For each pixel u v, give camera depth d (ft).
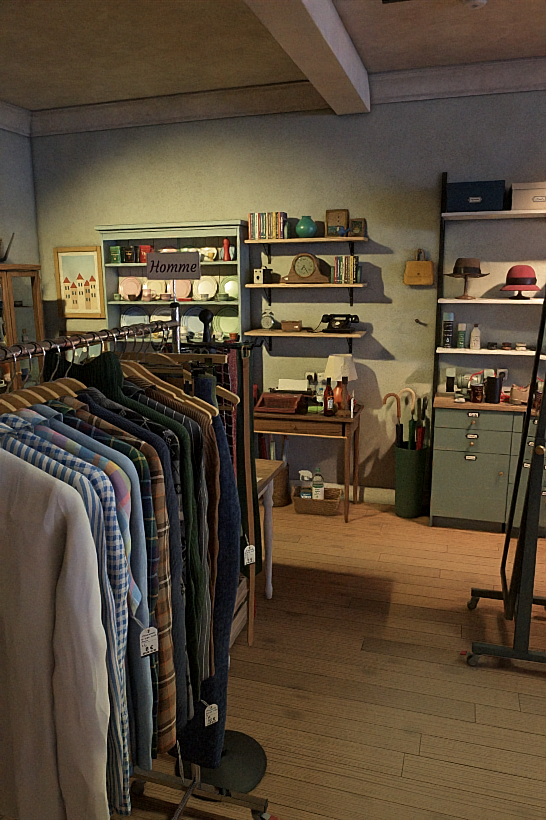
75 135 15.303
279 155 13.895
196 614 4.149
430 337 13.742
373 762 6.983
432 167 12.983
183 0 9.059
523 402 12.625
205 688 5.063
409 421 14.048
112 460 3.166
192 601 3.978
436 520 13.517
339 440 14.904
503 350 12.977
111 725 3.176
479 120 12.521
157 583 3.420
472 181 12.806
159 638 3.638
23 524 2.796
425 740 7.302
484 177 12.721
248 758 6.962
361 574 11.395
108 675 3.085
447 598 10.505
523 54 11.459
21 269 13.793
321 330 14.348
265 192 14.170
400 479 13.838
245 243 14.228
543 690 8.138
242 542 6.349
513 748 7.147
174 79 12.792
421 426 13.471
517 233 12.757
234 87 13.410
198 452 4.031
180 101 13.979
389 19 9.836
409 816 6.266
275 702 8.004
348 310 14.170
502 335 13.273
